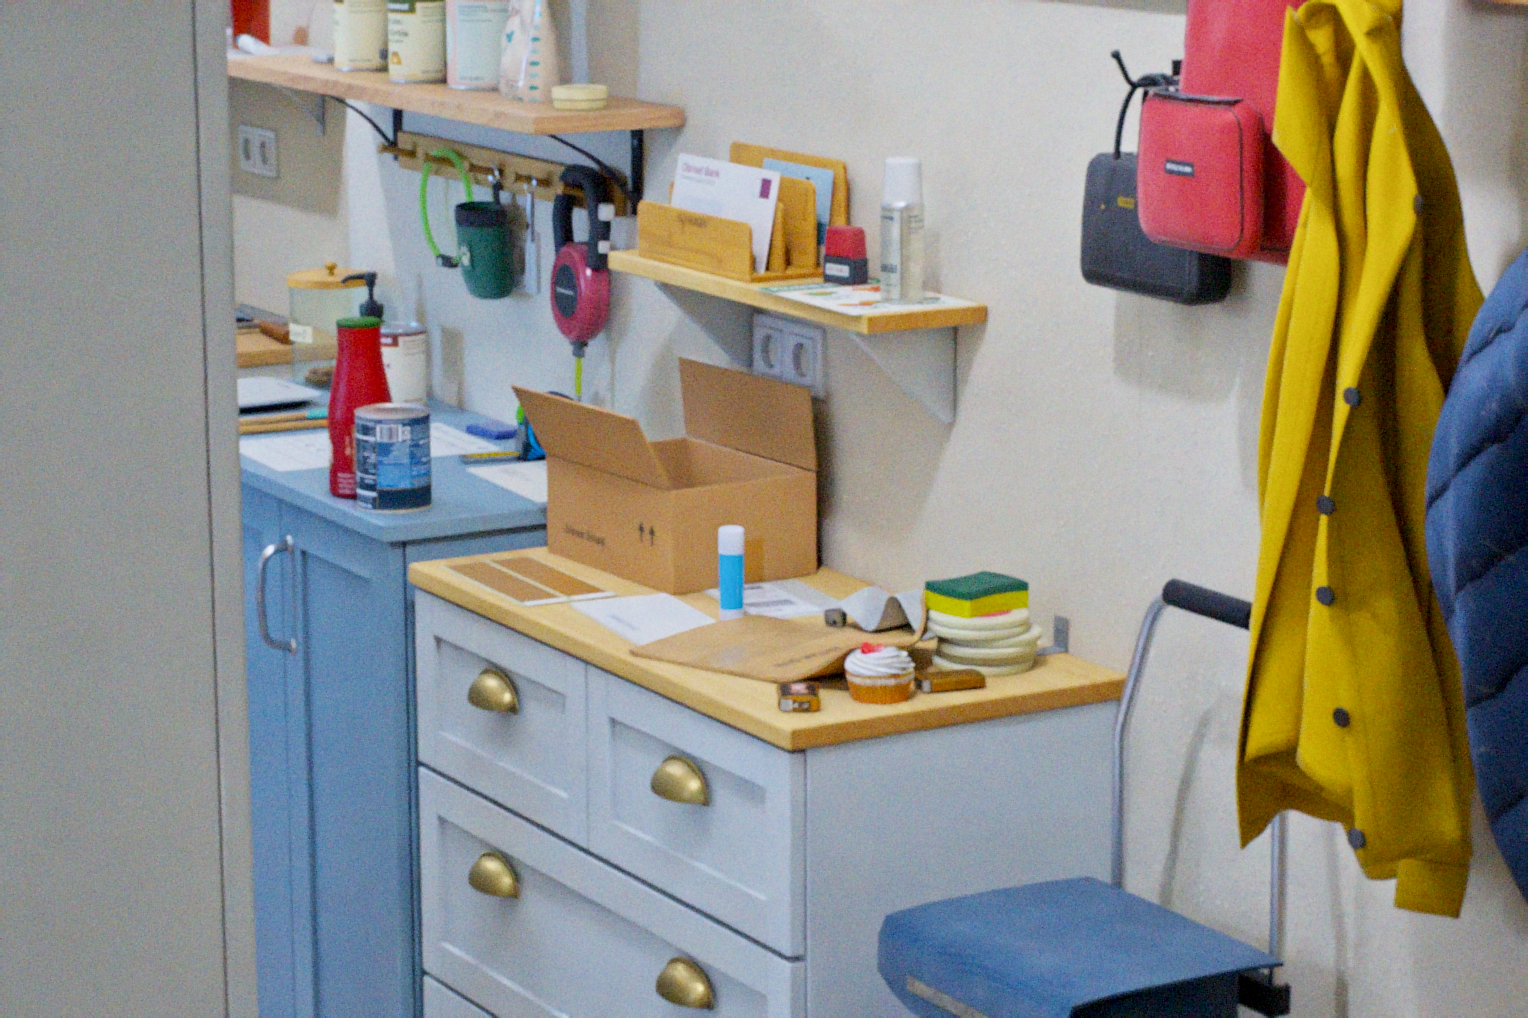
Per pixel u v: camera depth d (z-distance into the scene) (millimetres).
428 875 4394
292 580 4633
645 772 3918
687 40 4471
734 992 3802
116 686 1694
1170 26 3657
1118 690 3818
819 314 3984
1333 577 3158
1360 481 3150
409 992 4489
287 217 6357
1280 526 3207
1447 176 3154
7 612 1662
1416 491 3168
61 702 1682
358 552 4453
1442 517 3021
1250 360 3603
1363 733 3180
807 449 4257
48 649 1675
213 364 1691
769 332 4358
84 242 1651
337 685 4568
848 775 3675
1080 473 3866
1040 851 3808
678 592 4179
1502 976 3381
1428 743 3191
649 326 4626
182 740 1715
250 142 6460
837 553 4298
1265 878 3668
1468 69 3294
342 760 4578
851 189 4190
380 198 5260
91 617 1682
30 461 1656
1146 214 3434
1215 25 3404
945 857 3750
